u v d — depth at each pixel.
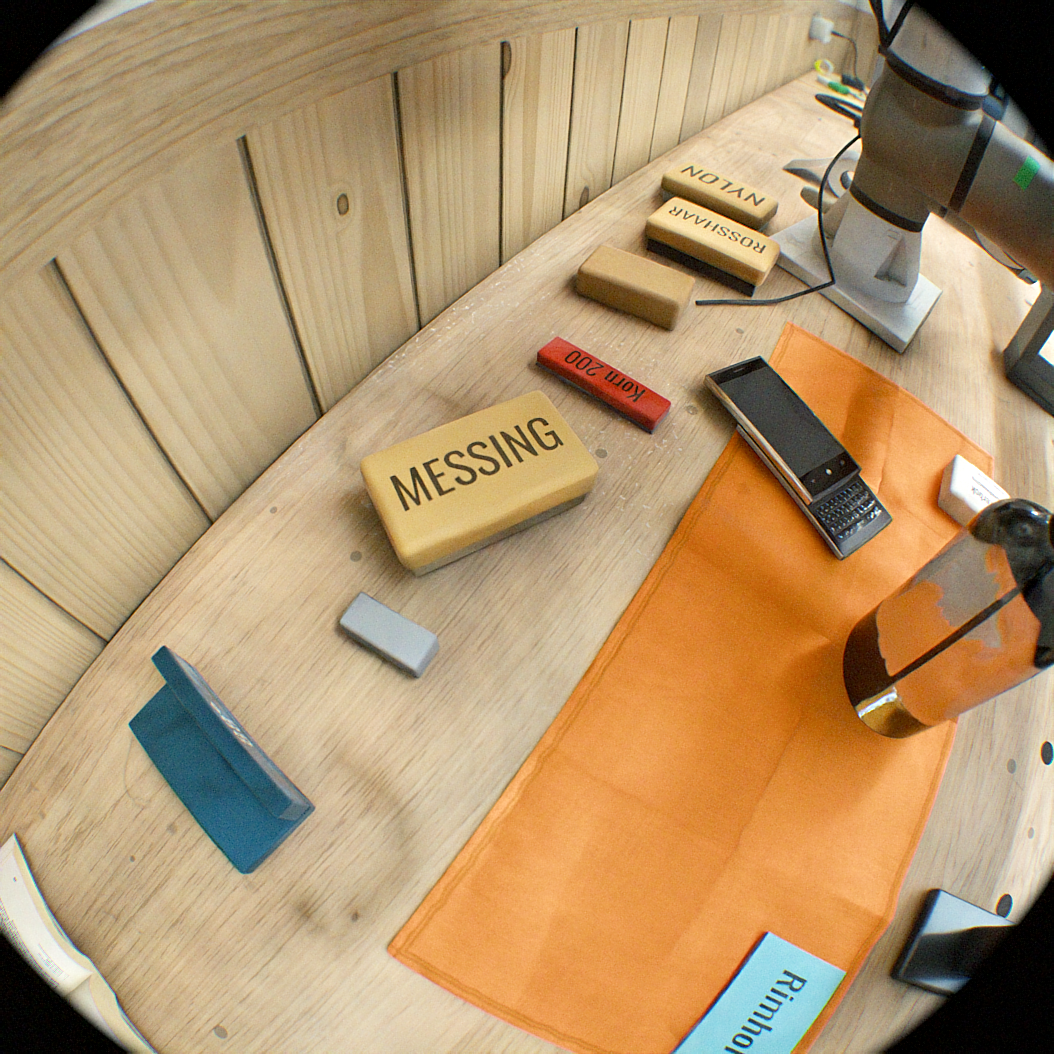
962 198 0.209
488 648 0.308
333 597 0.322
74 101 0.132
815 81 1.136
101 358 0.222
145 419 0.263
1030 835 0.221
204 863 0.236
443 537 0.301
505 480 0.317
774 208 0.523
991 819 0.234
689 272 0.494
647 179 0.602
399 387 0.407
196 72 0.171
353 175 0.294
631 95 0.501
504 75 0.339
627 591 0.327
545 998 0.207
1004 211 0.189
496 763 0.276
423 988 0.210
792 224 0.570
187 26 0.150
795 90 1.007
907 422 0.404
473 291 0.467
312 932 0.223
